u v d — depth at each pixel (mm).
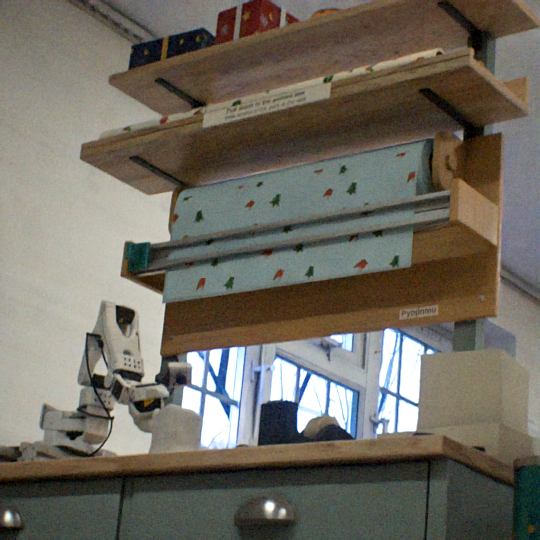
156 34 3572
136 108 3512
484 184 2210
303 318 2345
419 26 2322
